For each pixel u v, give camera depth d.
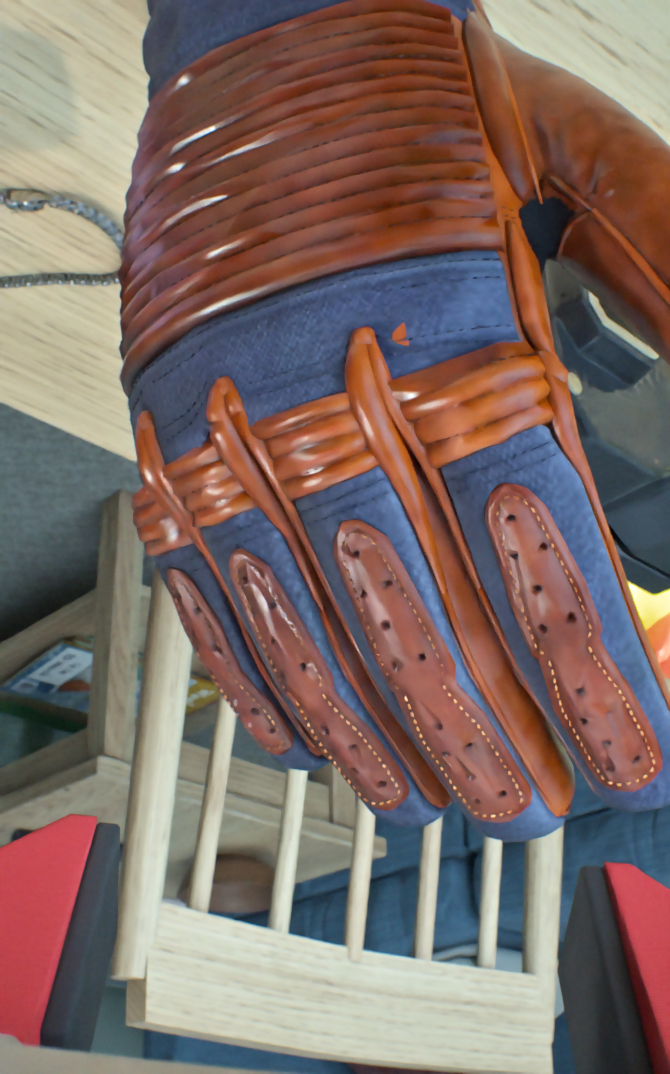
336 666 0.278
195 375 0.273
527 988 1.079
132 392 0.295
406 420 0.254
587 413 0.378
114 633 1.896
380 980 1.002
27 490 2.004
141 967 0.857
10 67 0.384
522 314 0.258
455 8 0.282
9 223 0.440
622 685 0.258
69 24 0.371
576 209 0.268
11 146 0.411
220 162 0.278
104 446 0.552
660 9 0.369
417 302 0.257
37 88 0.391
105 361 0.504
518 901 2.421
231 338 0.268
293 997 0.941
